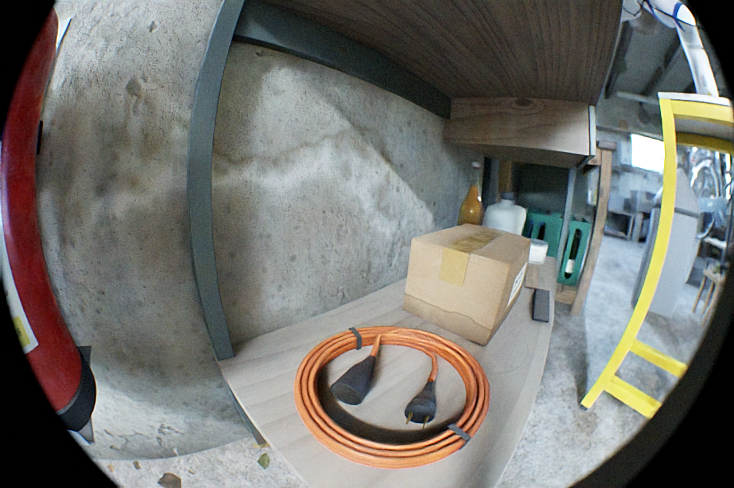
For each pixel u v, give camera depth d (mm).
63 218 105
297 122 355
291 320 399
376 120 483
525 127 533
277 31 268
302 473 125
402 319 452
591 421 261
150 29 148
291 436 173
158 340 215
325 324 415
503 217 642
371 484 121
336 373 293
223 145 276
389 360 331
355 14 289
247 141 302
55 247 92
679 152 1634
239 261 317
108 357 138
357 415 220
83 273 130
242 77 273
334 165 424
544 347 324
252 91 290
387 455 148
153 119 195
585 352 569
